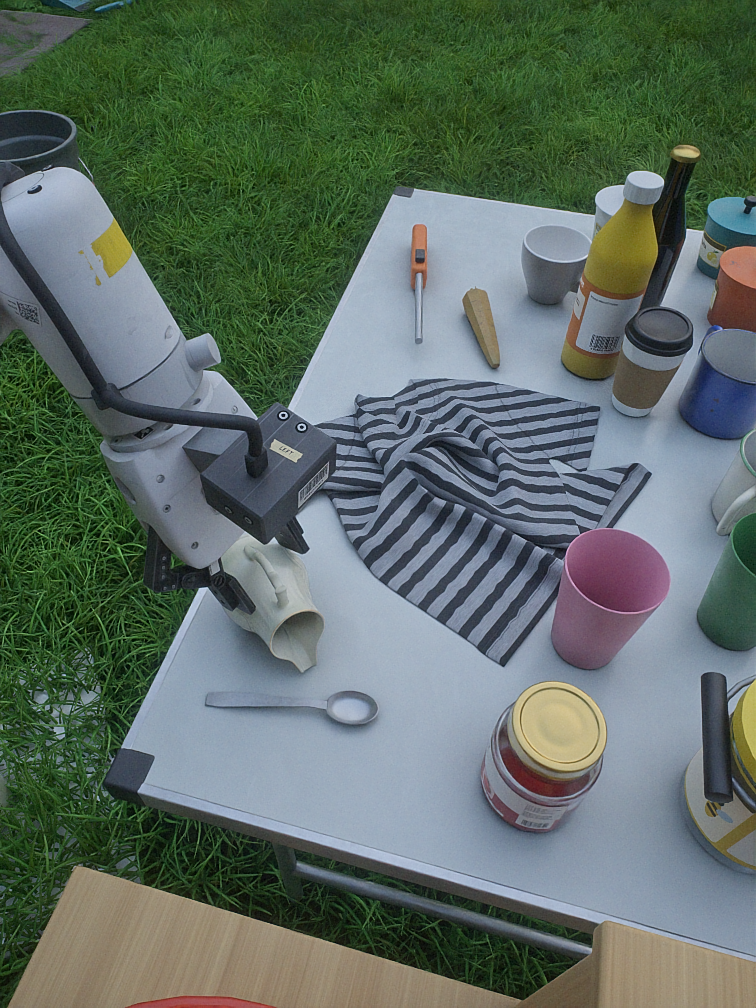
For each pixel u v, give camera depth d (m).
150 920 0.496
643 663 0.604
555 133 2.457
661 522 0.700
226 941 0.489
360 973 0.479
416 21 3.066
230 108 2.578
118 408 0.378
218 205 2.150
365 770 0.543
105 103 2.548
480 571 0.657
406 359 0.848
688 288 0.951
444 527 0.685
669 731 0.567
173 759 0.546
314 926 0.975
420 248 0.935
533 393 0.811
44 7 3.243
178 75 2.715
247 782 0.536
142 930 0.492
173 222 2.025
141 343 0.405
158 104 2.573
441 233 1.025
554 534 0.670
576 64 2.855
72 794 1.079
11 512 1.407
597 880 0.499
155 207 2.114
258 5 3.211
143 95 2.585
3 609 1.277
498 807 0.508
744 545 0.598
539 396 0.808
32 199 0.354
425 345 0.865
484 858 0.506
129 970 0.477
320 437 0.419
